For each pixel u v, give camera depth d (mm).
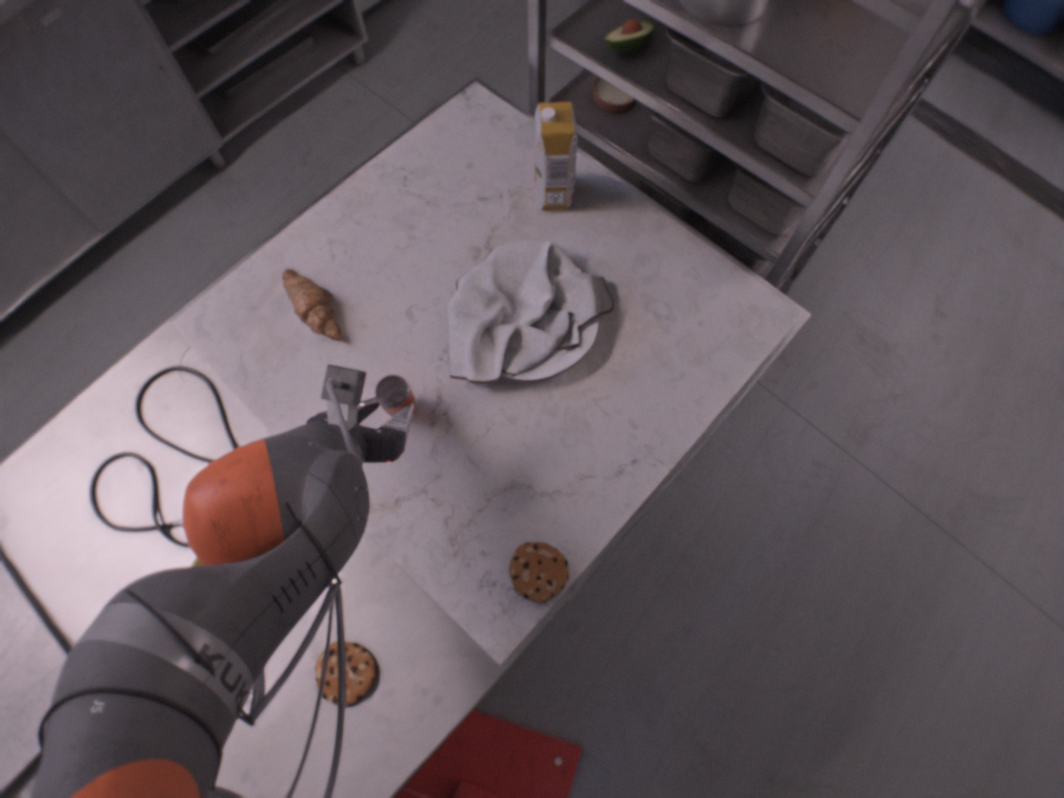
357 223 1126
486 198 1146
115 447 972
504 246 1067
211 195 2255
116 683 401
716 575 1772
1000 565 1775
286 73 2321
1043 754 1582
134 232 2197
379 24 2583
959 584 1757
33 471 956
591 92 1336
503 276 1046
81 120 1751
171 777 377
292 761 812
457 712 838
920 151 2347
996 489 1860
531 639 873
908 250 2177
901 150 2347
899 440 1919
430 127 1208
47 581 893
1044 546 1794
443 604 889
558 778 1571
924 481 1871
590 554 915
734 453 1904
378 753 818
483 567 908
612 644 1705
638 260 1098
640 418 992
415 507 940
